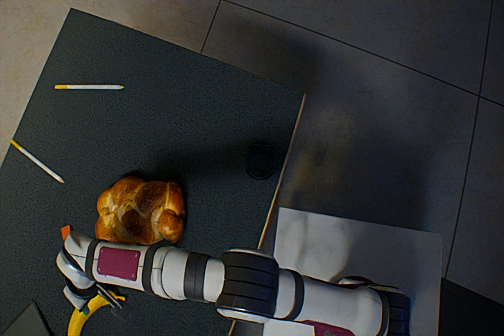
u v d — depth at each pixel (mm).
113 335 997
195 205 1046
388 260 959
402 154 1739
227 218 1021
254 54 2009
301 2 2035
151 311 996
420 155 1720
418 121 1761
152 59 1183
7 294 1079
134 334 988
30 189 1150
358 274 966
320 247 1002
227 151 1067
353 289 602
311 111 1877
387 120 1792
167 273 545
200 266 537
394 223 1670
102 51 1224
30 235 1112
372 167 1752
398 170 1724
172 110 1128
